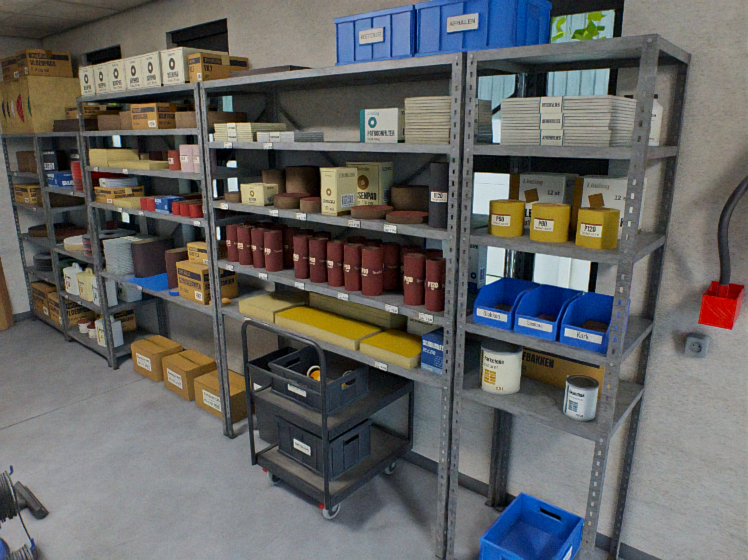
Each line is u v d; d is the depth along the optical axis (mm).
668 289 1969
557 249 1703
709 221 1838
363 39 2121
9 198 5058
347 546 2395
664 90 1843
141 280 3741
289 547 2388
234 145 2647
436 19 1908
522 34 1794
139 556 2326
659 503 2151
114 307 4217
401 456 2845
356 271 2361
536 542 2387
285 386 2609
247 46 3169
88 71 3521
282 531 2486
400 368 2243
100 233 4341
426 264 2100
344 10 2657
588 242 1679
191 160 3024
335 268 2430
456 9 1852
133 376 4086
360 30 2122
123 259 3859
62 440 3218
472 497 2718
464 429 2720
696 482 2041
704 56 1745
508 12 1741
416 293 2172
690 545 2102
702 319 1751
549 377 2084
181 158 3036
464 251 1958
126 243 3851
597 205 1842
